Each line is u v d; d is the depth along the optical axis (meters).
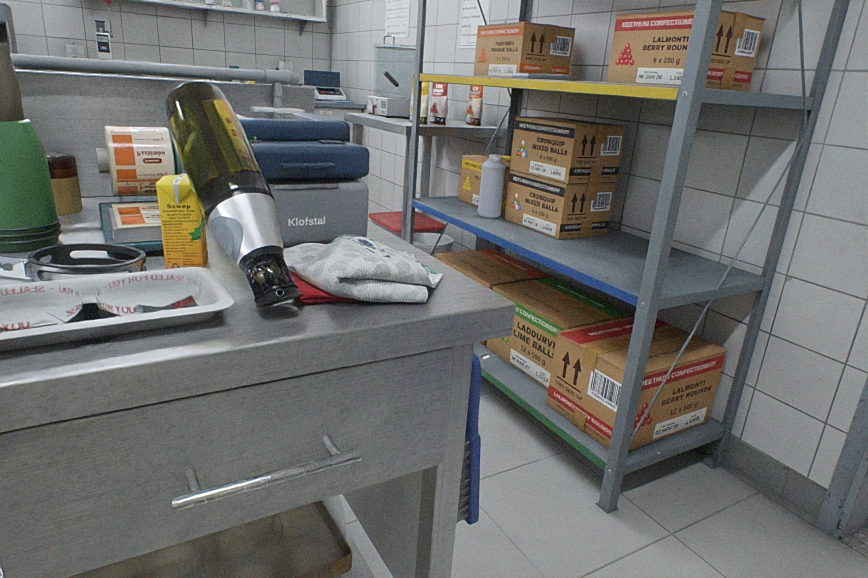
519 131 1.989
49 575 0.493
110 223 0.740
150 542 0.530
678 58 1.463
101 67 0.926
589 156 1.828
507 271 2.293
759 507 1.657
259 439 0.552
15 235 0.690
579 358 1.688
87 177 0.990
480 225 2.003
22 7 3.304
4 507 0.458
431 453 0.670
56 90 0.931
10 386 0.427
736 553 1.483
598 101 2.106
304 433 0.575
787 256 1.588
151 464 0.506
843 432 1.517
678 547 1.489
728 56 1.450
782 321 1.620
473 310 0.626
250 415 0.539
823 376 1.543
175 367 0.483
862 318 1.448
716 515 1.613
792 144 1.545
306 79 3.950
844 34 1.413
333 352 0.554
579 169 1.825
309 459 0.588
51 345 0.485
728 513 1.624
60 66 0.901
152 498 0.517
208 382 0.502
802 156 1.504
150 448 0.501
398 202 3.567
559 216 1.867
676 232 1.883
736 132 1.673
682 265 1.695
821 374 1.547
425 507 0.768
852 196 1.437
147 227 0.705
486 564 1.394
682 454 1.878
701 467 1.818
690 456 1.870
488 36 2.118
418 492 0.875
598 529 1.531
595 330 1.790
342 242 0.677
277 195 0.727
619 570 1.404
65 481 0.475
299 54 4.125
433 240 2.819
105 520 0.502
